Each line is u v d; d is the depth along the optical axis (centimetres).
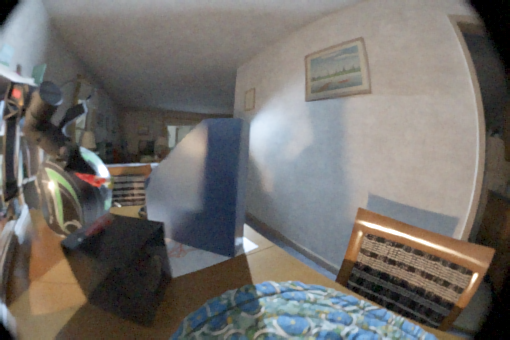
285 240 171.4
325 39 111.4
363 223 39.8
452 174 44.6
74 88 149.8
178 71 262.2
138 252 17.2
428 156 59.2
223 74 284.7
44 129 15.6
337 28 97.5
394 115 76.9
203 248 39.0
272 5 103.3
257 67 206.7
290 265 34.8
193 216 38.3
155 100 450.3
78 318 10.4
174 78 294.2
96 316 12.9
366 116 95.4
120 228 21.2
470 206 31.0
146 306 16.3
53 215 24.4
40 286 10.0
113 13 81.0
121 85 288.0
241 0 99.2
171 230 41.1
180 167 37.4
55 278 14.5
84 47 113.8
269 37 159.9
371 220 38.3
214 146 34.4
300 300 23.5
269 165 195.8
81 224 30.6
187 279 28.2
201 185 36.5
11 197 17.0
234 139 33.0
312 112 138.2
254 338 16.1
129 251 16.5
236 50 196.8
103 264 13.2
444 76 37.9
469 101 26.3
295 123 157.4
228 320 19.4
